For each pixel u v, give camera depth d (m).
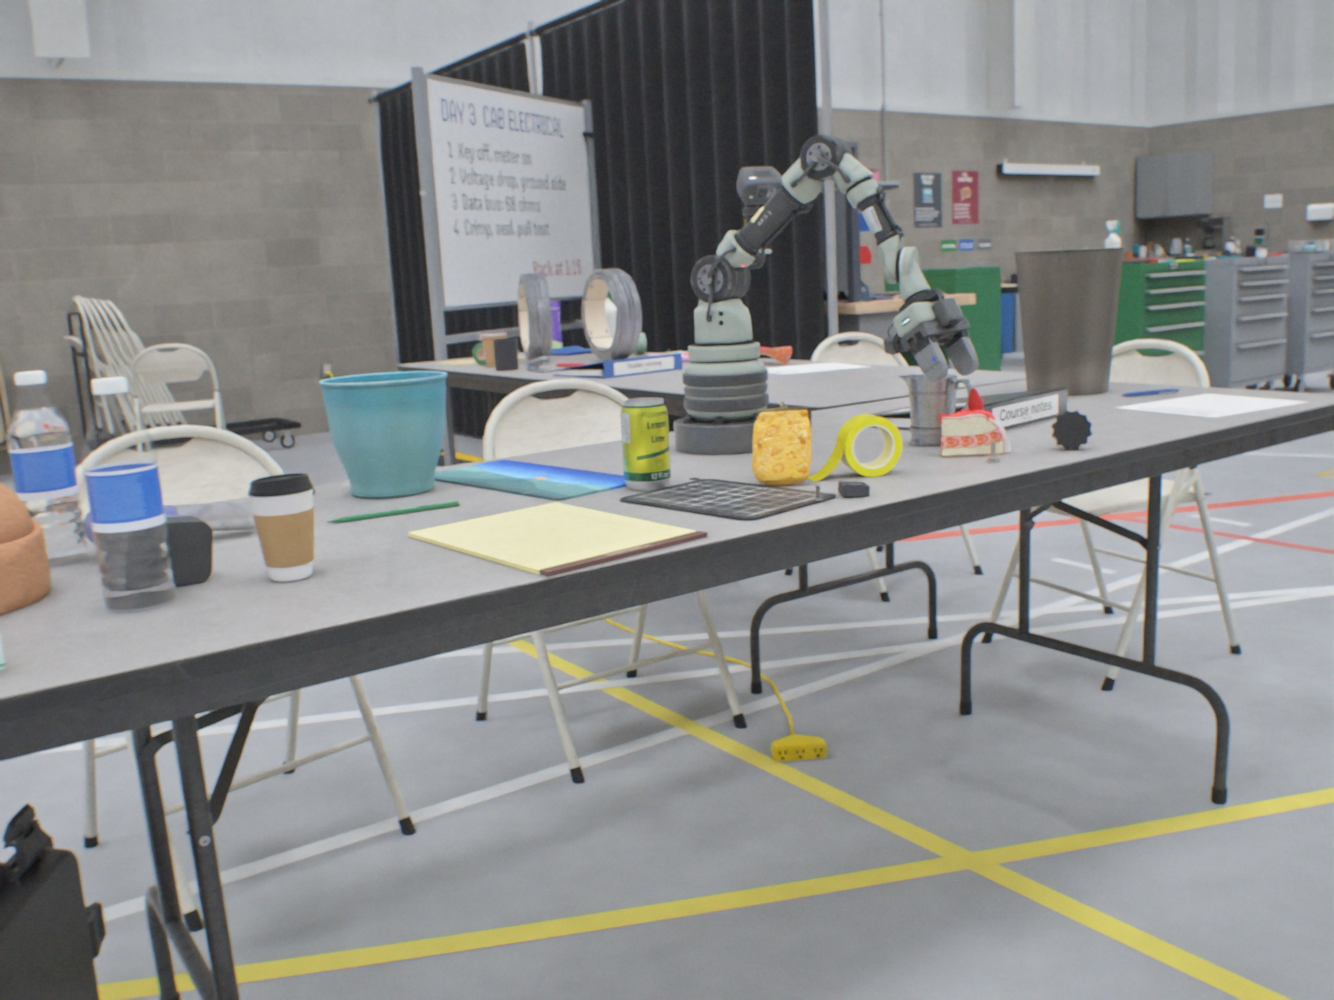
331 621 1.043
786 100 4.806
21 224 7.225
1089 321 2.307
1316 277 7.413
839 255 4.917
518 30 9.133
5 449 6.971
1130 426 1.922
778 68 4.788
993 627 2.526
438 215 4.467
